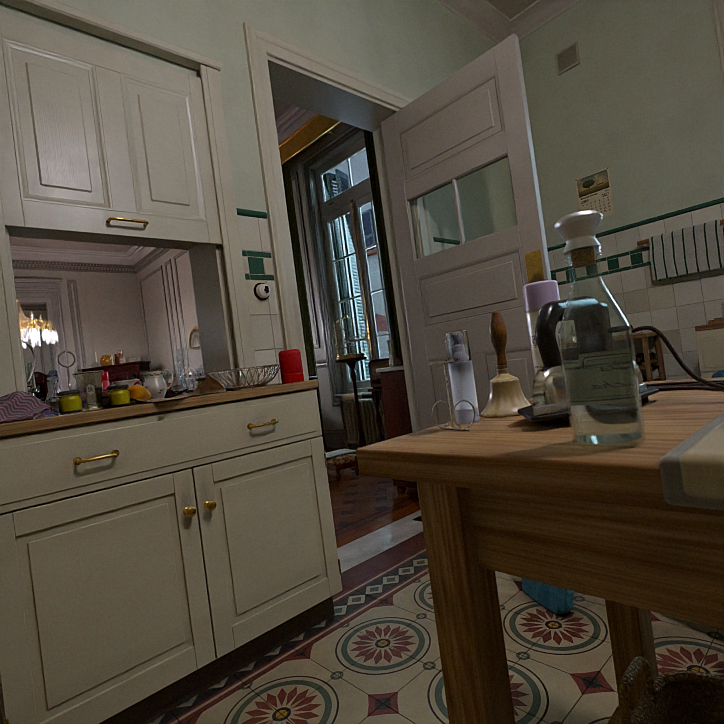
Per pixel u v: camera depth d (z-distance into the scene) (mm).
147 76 1759
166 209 1765
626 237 3253
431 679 1370
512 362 2365
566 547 484
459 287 2556
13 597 1111
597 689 1246
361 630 1673
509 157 2280
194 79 1885
